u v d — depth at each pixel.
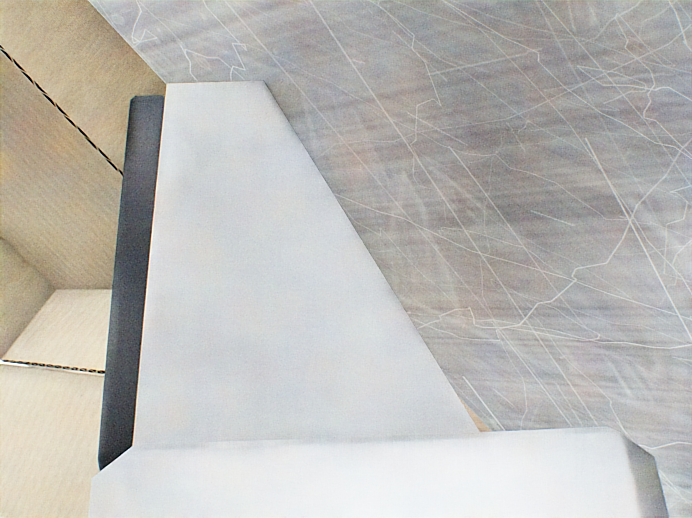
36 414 0.543
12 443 0.547
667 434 0.253
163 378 0.058
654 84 0.179
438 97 0.210
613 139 0.193
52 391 0.542
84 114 0.352
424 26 0.198
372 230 0.256
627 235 0.210
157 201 0.068
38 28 0.345
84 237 0.537
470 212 0.231
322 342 0.060
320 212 0.067
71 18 0.350
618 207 0.206
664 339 0.228
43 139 0.482
